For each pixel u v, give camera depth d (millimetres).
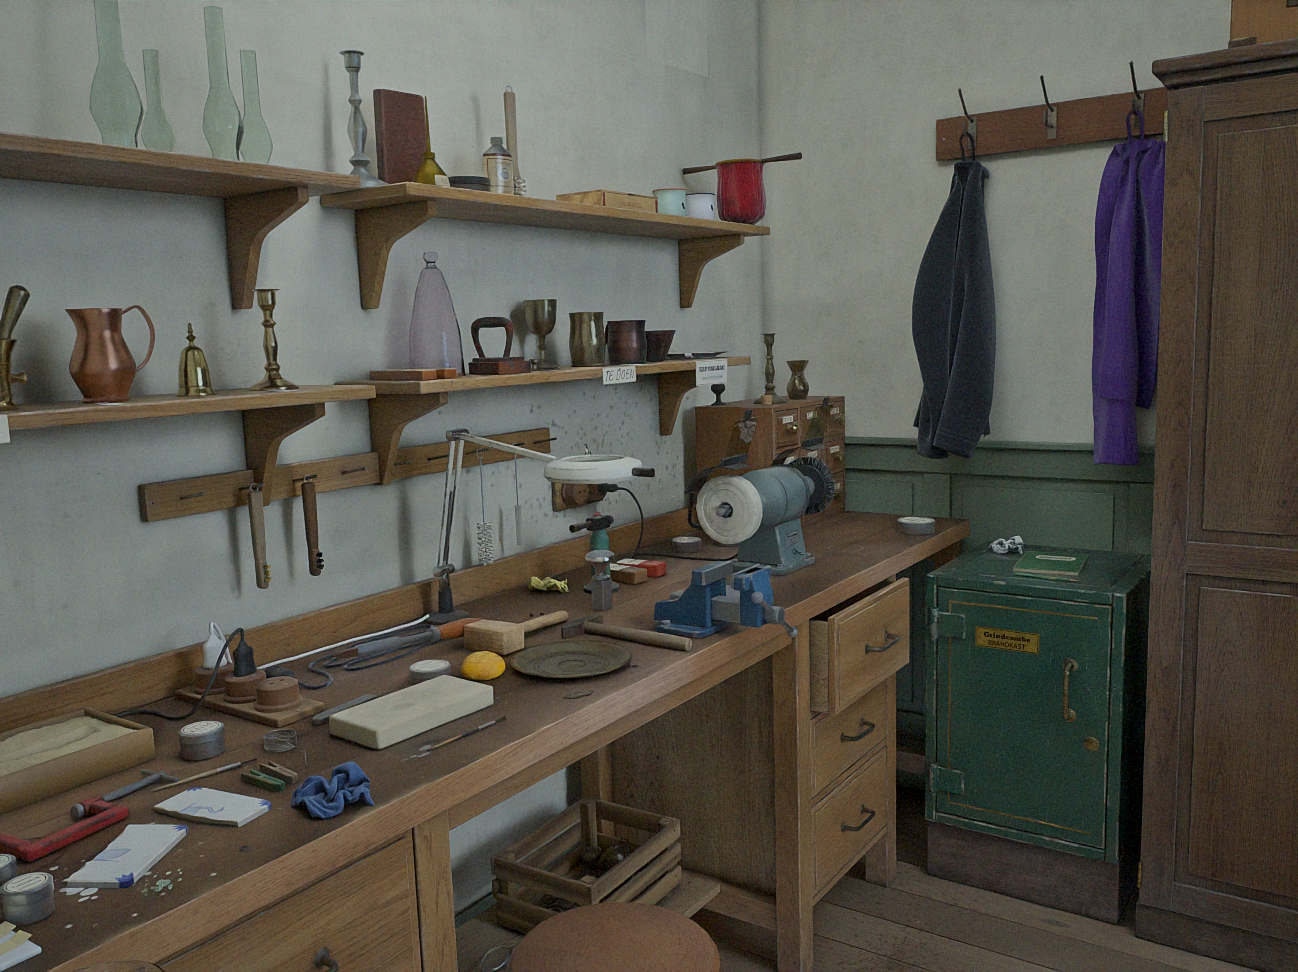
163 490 1733
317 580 2017
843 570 2459
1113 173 2696
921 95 2992
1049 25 2780
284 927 1210
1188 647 2323
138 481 1719
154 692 1706
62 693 1587
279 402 1654
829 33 3117
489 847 2453
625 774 2608
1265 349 2159
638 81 2758
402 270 2145
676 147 2916
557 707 1619
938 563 3042
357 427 2075
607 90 2655
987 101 2894
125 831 1234
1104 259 2734
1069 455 2908
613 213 2320
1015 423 2970
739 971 2402
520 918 2235
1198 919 2392
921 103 2995
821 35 3132
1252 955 2339
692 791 2499
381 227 2002
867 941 2502
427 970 1400
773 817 2381
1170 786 2375
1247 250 2153
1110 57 2710
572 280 2584
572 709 1608
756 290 3319
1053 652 2507
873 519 3090
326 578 2034
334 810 1274
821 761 2360
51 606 1617
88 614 1664
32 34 1550
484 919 2314
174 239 1746
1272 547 2205
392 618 2107
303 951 1233
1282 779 2250
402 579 2191
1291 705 2221
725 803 2450
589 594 2315
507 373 2111
